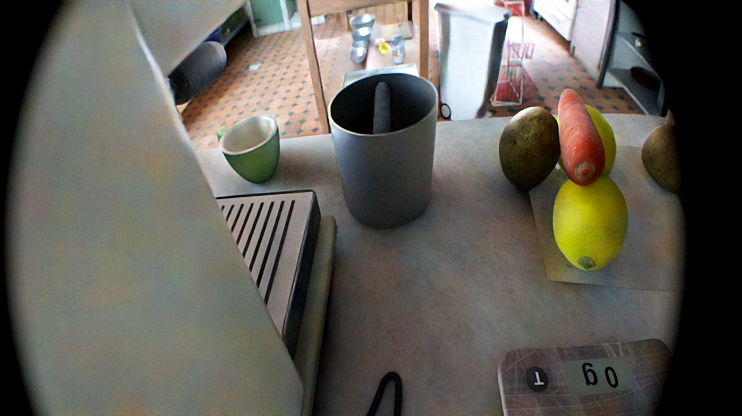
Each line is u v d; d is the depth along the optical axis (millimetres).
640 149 386
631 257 291
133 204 83
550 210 350
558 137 312
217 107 3093
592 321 263
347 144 322
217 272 124
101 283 72
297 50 3731
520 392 225
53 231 59
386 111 342
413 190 348
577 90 2208
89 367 66
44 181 57
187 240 106
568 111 300
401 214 363
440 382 260
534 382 225
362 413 256
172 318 97
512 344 267
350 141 316
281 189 465
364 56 2558
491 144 445
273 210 327
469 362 265
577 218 266
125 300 79
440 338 283
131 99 82
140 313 84
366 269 346
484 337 276
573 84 2270
